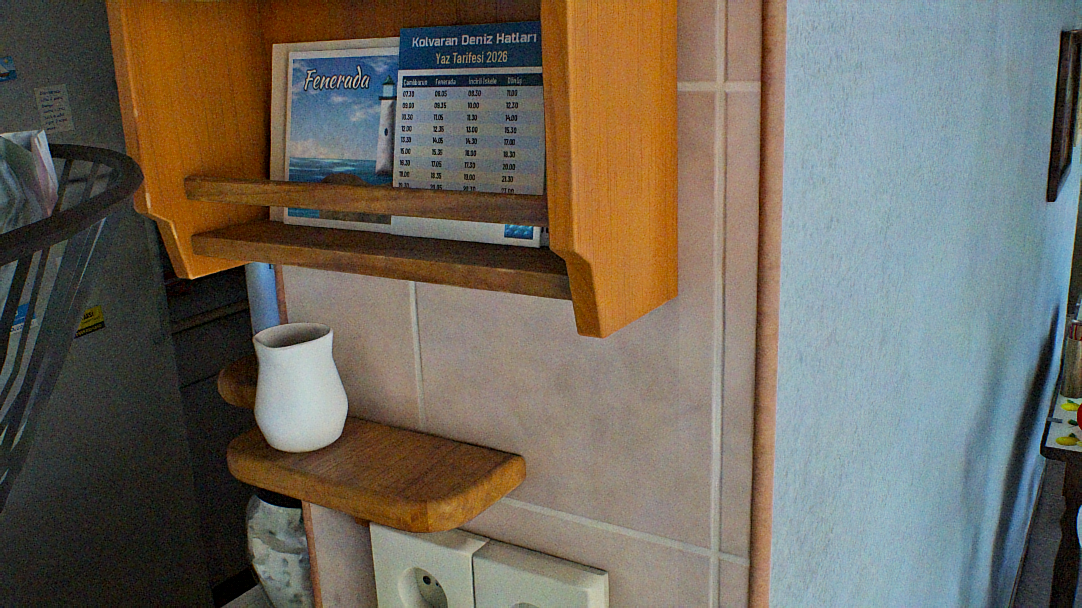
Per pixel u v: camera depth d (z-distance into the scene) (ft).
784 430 1.675
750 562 1.681
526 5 1.615
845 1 1.705
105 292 7.243
